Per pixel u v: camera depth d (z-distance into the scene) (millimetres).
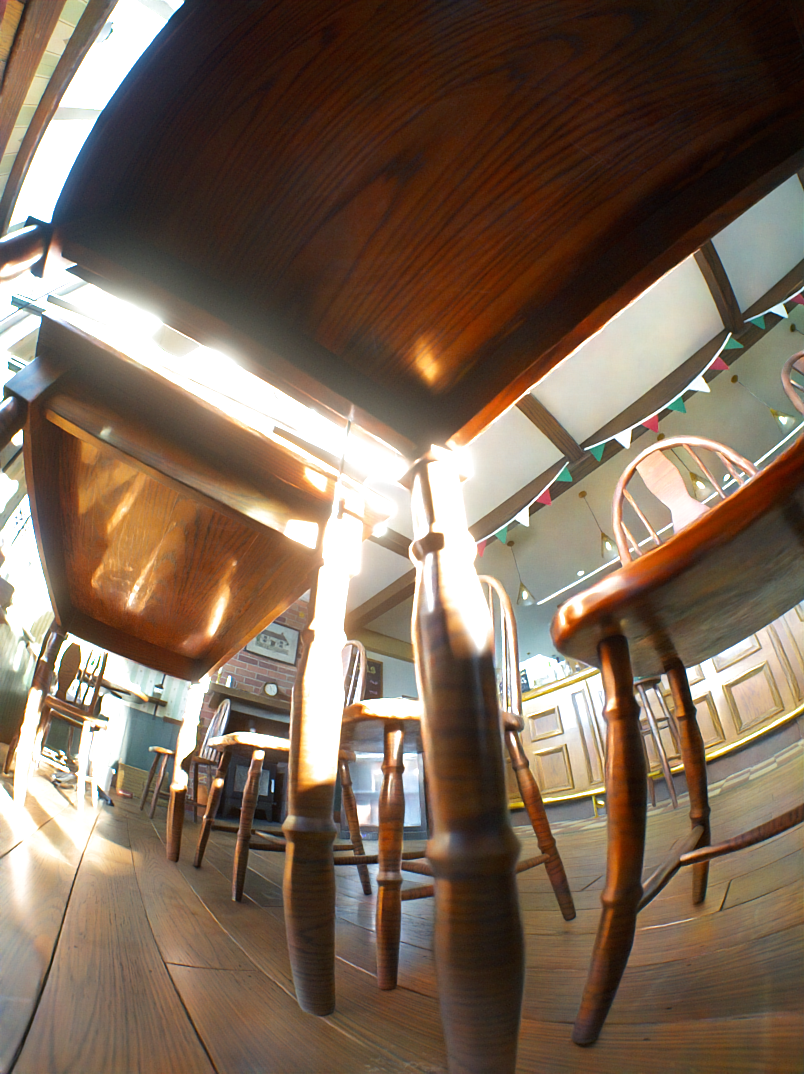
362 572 4101
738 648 1545
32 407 278
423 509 340
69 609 815
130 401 403
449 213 280
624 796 203
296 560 658
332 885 245
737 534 199
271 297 335
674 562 229
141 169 188
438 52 136
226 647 850
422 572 295
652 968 104
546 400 2564
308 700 369
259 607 734
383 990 180
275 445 486
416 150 230
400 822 390
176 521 584
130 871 397
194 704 982
